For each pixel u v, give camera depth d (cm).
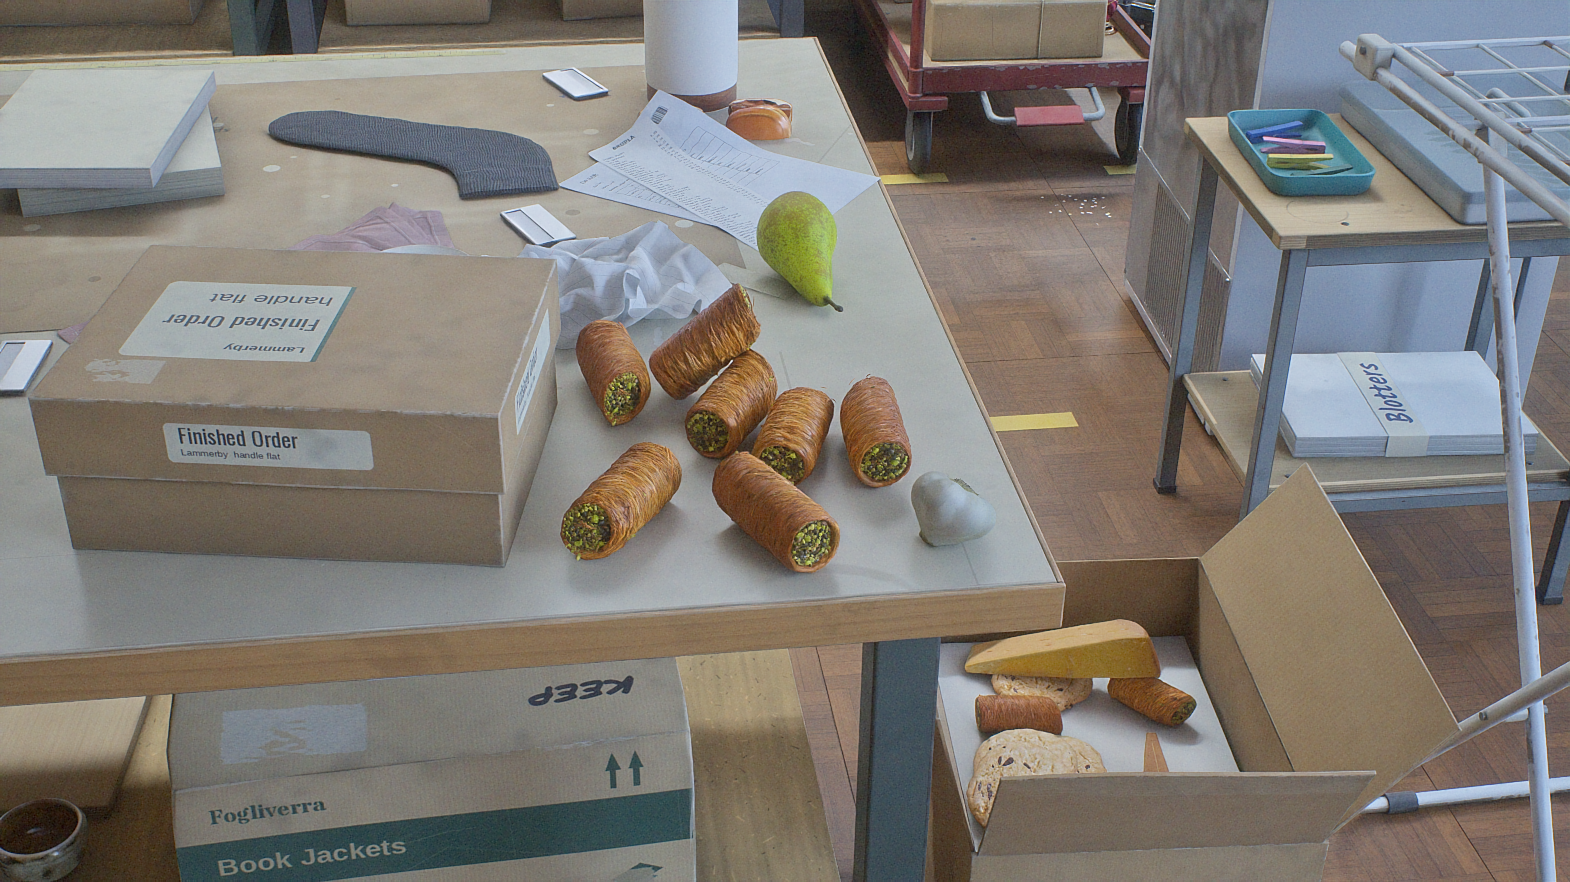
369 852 145.7
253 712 146.7
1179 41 269.3
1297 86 237.3
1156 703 182.5
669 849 151.1
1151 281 287.8
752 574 103.4
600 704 148.0
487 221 142.4
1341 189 208.0
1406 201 207.9
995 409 271.7
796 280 130.8
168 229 140.4
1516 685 218.6
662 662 152.6
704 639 101.4
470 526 102.2
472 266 113.0
